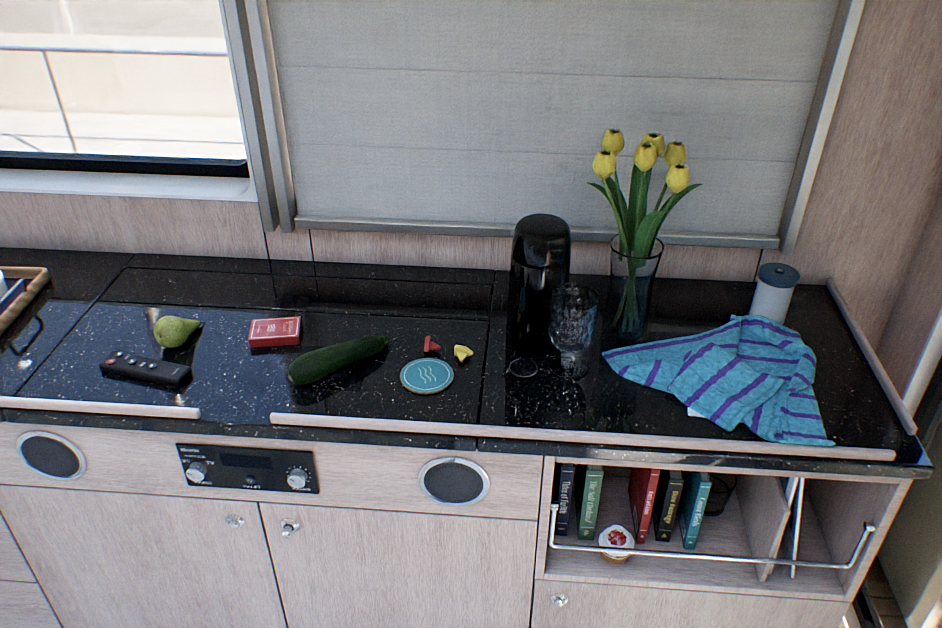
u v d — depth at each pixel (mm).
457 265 1640
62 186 1623
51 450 1330
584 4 1296
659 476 1488
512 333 1388
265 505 1379
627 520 1532
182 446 1298
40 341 1421
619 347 1411
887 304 1608
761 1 1270
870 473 1186
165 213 1625
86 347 1406
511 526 1357
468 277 1607
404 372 1342
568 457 1245
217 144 4061
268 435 1247
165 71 4298
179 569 1516
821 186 1467
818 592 1398
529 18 1317
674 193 1211
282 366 1363
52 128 4237
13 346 1408
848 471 1187
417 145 1468
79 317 1485
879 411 1271
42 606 1637
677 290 1569
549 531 1370
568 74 1366
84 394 1300
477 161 1474
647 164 1205
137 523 1441
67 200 1626
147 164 1661
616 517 1538
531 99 1397
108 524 1451
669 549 1474
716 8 1282
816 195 1479
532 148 1452
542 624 1523
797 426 1229
